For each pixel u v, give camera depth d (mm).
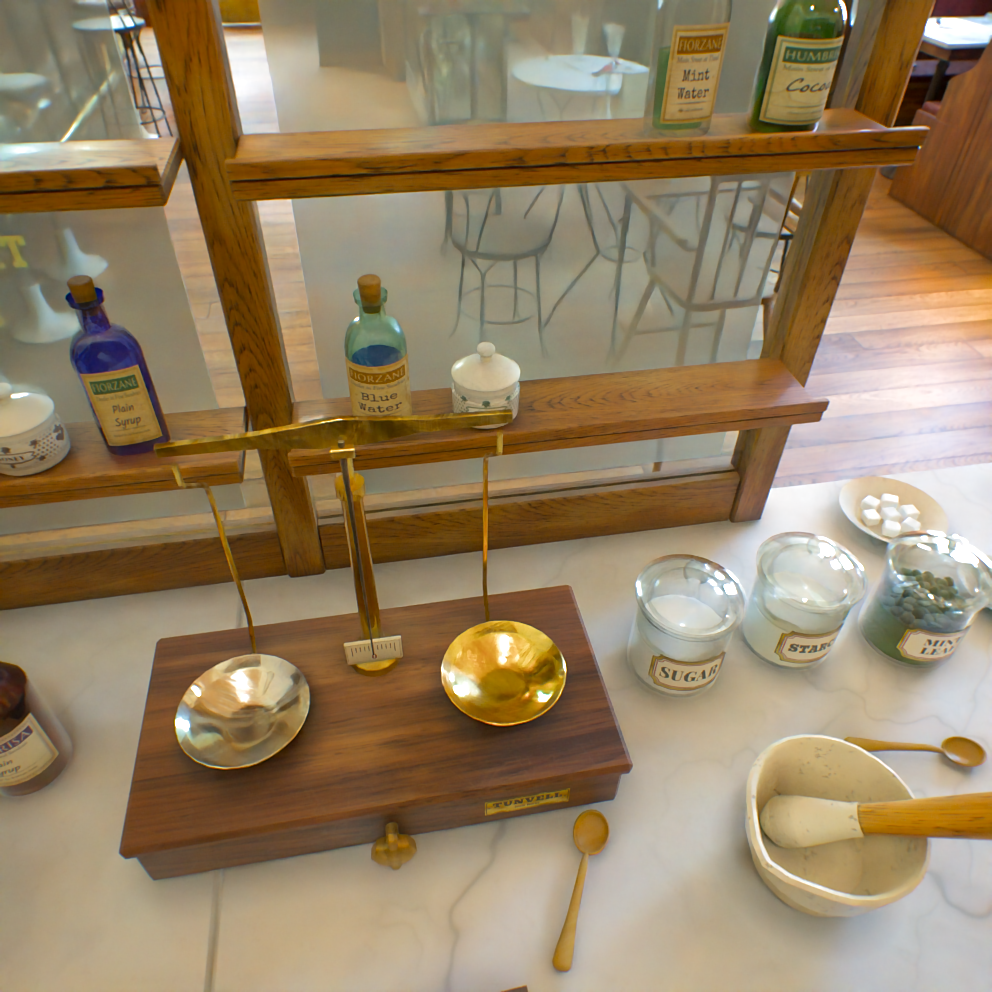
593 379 731
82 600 813
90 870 608
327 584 837
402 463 648
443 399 703
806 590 764
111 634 783
